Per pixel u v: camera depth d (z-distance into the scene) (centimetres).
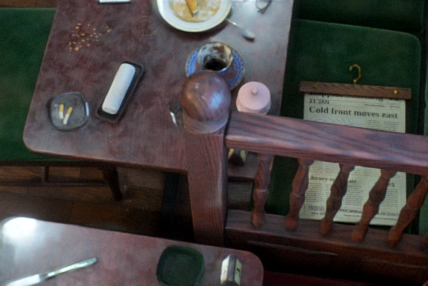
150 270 179.9
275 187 211.8
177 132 194.2
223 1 207.7
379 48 229.2
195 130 140.0
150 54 203.3
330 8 237.1
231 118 144.2
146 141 193.2
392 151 141.3
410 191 213.1
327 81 224.9
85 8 209.2
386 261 194.7
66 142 193.2
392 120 218.1
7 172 259.6
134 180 258.3
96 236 183.3
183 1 209.2
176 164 190.7
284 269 213.8
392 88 221.1
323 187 210.4
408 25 237.0
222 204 171.3
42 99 198.1
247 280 178.9
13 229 184.1
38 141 193.3
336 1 236.7
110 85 198.1
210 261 180.7
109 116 195.5
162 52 203.6
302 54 228.5
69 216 253.3
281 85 199.5
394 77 225.2
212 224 183.4
